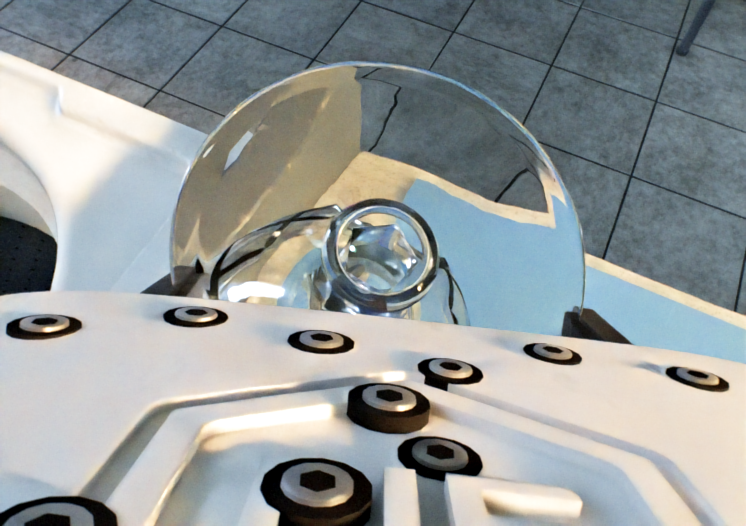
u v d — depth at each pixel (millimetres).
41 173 529
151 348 58
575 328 128
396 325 72
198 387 50
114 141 548
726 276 1594
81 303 69
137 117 544
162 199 519
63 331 60
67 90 558
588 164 1771
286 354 59
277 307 74
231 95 1852
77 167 533
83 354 55
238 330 64
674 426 53
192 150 527
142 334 61
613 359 68
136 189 523
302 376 54
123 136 541
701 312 475
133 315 66
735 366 72
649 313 473
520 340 71
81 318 64
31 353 55
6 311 65
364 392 51
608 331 123
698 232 1663
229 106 1828
